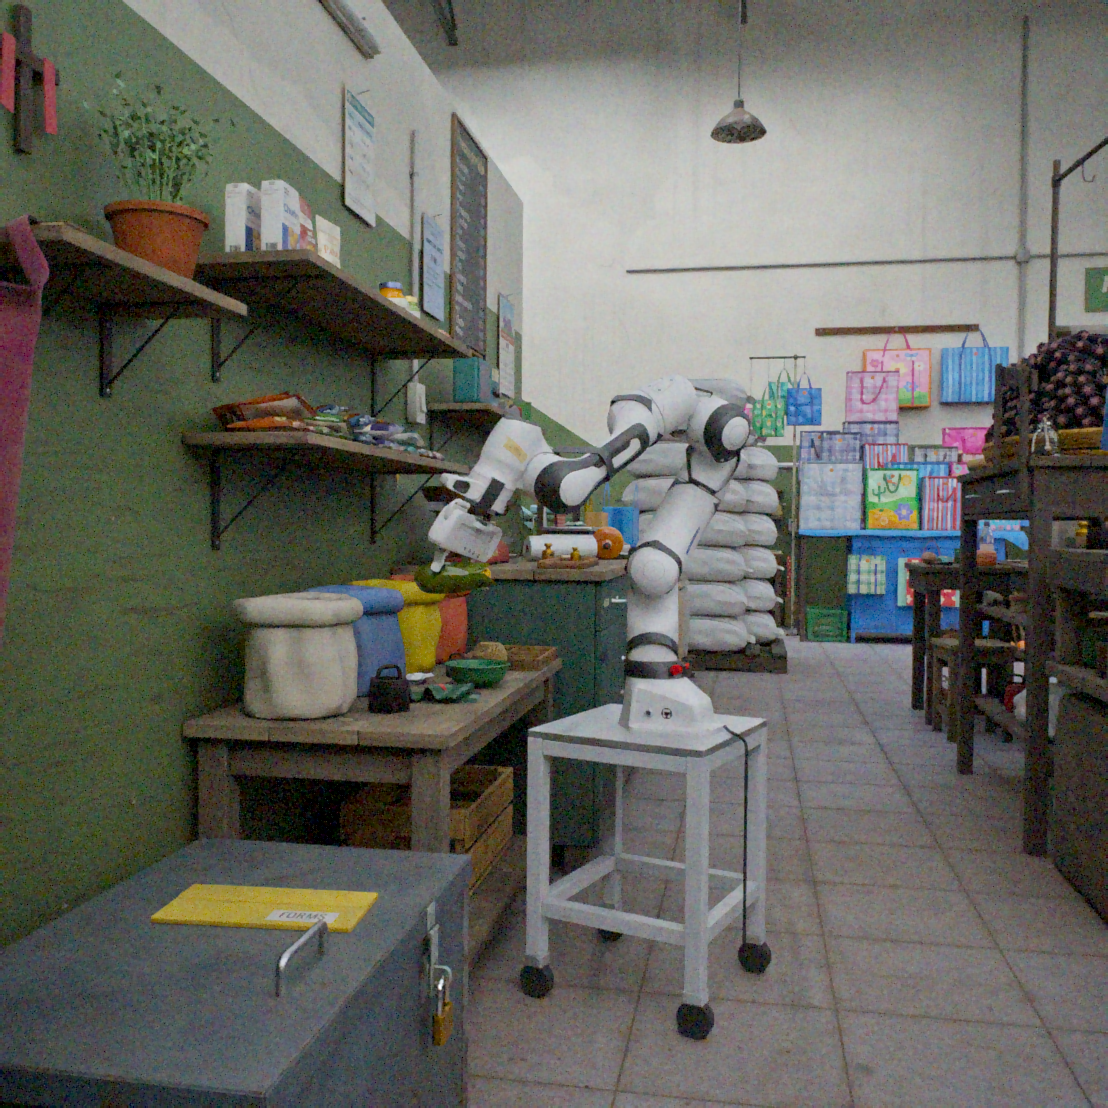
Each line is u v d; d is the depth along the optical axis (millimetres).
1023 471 3202
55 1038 1079
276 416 1963
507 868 2576
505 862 2622
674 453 7250
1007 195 10275
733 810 3690
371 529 2867
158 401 1835
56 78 1533
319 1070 1116
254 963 1268
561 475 1913
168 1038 1081
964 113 10332
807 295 10633
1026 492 3202
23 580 1500
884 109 10466
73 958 1278
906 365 10321
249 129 2151
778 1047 2006
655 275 10905
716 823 3526
